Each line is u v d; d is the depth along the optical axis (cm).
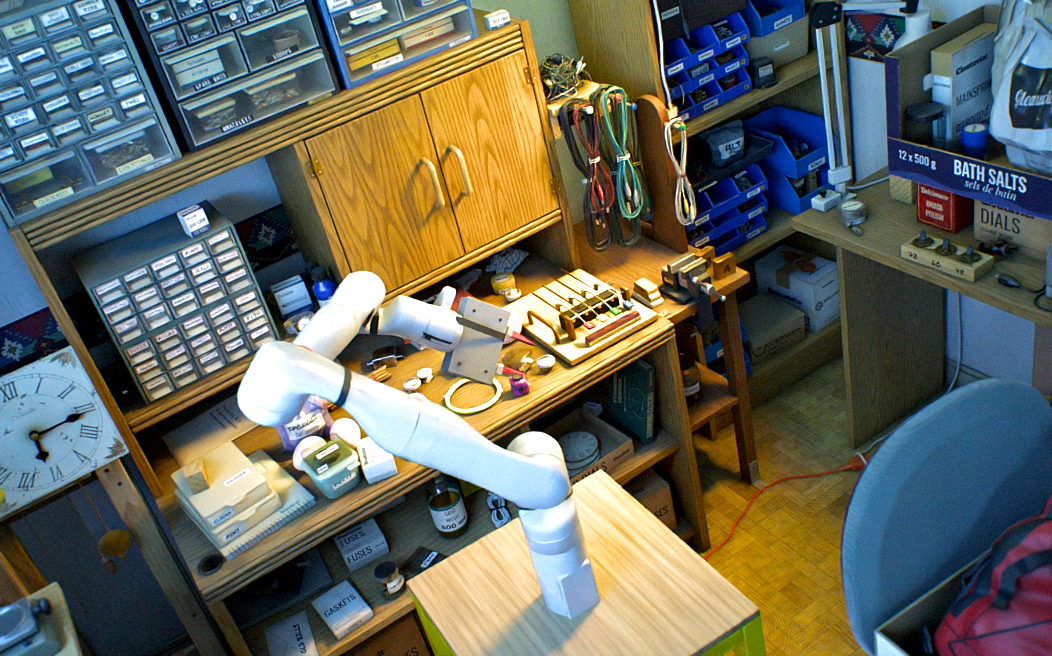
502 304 238.9
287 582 213.9
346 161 201.0
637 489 242.2
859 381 259.2
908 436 132.0
